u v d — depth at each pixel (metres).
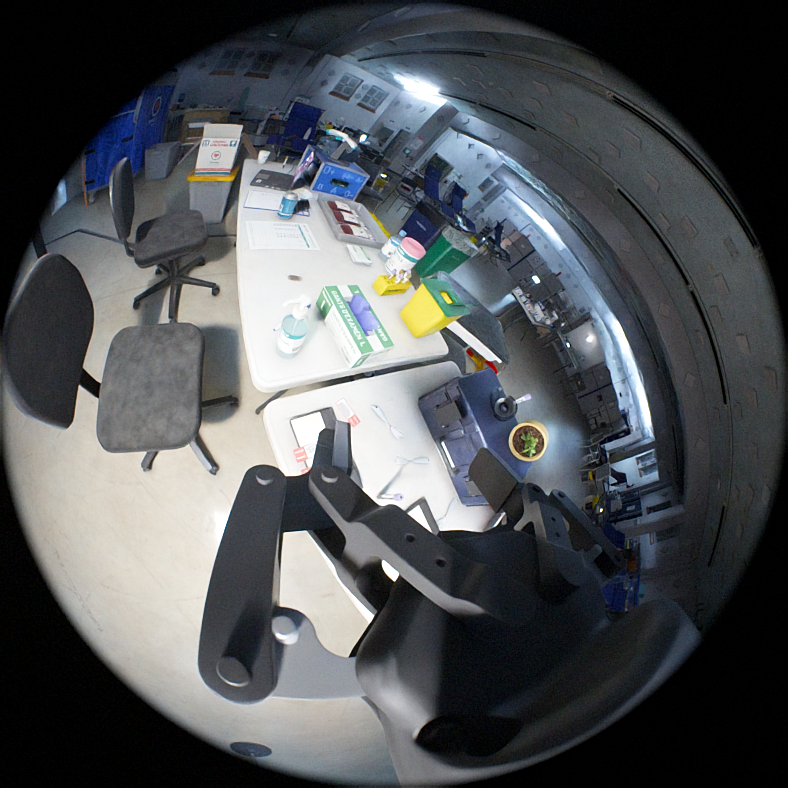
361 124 5.207
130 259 0.641
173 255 0.576
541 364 4.787
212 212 1.075
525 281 8.657
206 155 0.558
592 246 5.116
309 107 1.334
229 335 1.077
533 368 4.137
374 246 0.916
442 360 1.502
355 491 0.059
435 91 2.450
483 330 1.172
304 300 0.365
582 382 4.795
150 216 0.743
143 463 0.529
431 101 3.233
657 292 2.259
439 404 0.616
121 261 0.581
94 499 0.286
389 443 0.577
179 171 0.955
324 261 0.704
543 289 6.919
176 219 0.564
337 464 0.070
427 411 0.658
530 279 8.441
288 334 0.417
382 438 0.571
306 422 0.451
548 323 3.544
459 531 0.057
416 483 0.574
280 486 0.050
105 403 0.288
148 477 0.568
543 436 0.519
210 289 1.065
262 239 0.575
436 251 2.357
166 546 0.493
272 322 0.507
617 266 4.196
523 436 0.560
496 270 6.492
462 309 0.749
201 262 1.021
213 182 0.803
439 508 0.583
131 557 0.323
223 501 0.777
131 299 0.662
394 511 0.050
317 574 0.870
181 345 0.523
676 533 2.463
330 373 0.559
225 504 0.777
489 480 0.112
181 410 0.475
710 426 1.393
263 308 0.504
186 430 0.468
